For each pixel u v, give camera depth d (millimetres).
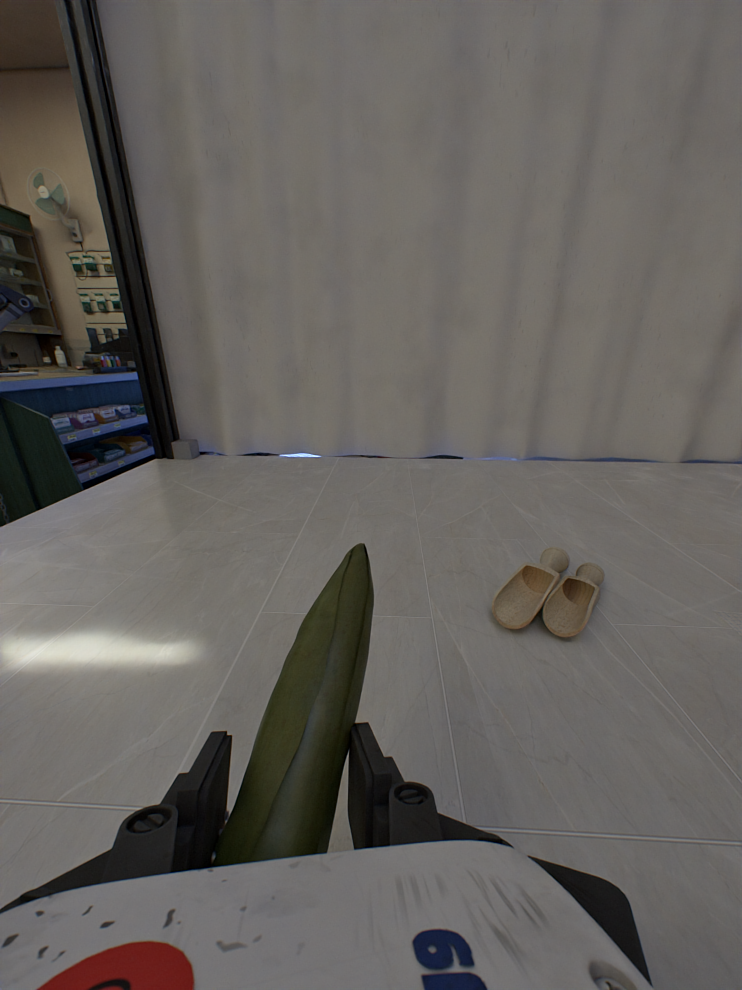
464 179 637
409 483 643
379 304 713
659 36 553
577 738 215
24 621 307
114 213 632
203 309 722
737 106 589
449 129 602
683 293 687
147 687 247
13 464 1526
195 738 214
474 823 176
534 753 207
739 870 160
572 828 174
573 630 284
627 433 790
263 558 404
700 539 450
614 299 681
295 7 567
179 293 729
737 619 313
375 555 411
